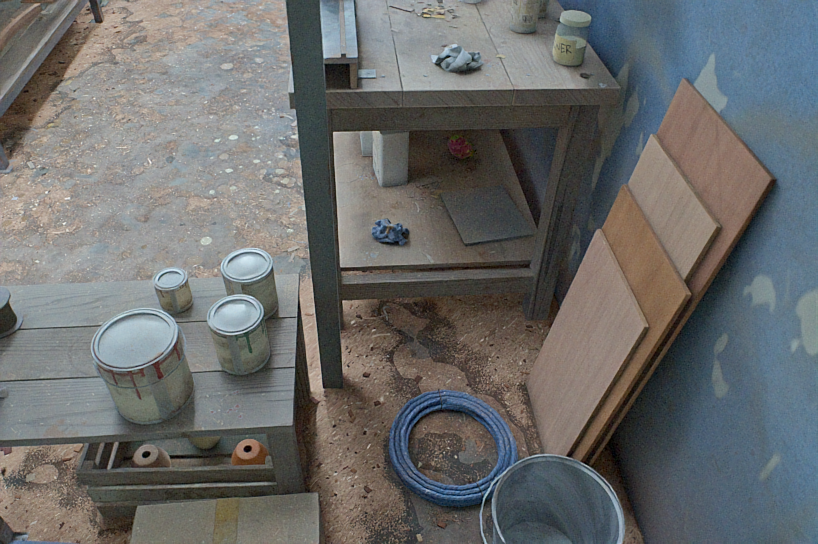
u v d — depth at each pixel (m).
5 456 1.684
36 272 2.219
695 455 1.328
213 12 3.991
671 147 1.321
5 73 2.801
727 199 1.138
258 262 1.425
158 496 1.528
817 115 0.937
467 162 2.412
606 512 1.419
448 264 1.995
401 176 2.267
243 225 2.445
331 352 1.775
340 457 1.721
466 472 1.710
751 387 1.128
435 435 1.792
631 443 1.644
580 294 1.612
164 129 2.943
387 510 1.624
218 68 3.416
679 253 1.251
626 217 1.438
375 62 1.576
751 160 1.082
